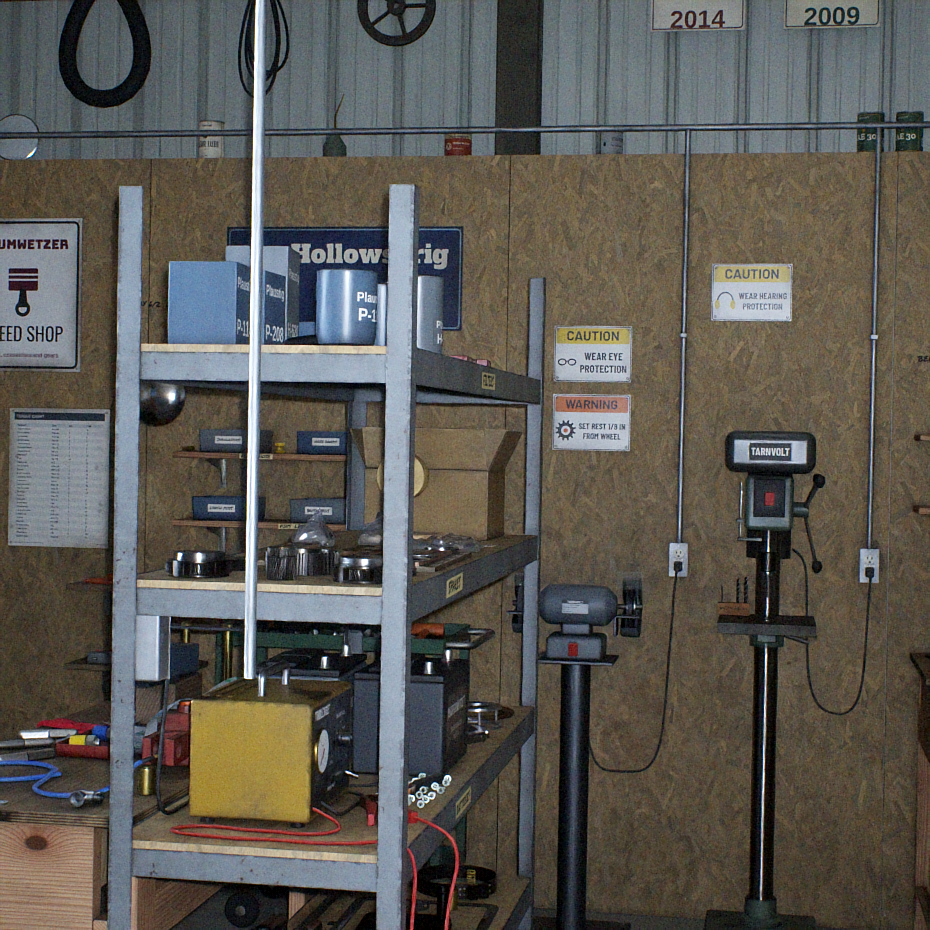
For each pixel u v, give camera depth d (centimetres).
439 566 294.1
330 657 341.6
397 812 258.2
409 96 581.5
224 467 579.4
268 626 546.0
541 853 562.8
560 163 559.1
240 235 577.7
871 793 544.5
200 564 269.8
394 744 258.2
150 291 583.6
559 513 560.5
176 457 559.9
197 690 384.9
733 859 552.2
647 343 554.9
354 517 412.7
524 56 564.5
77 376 588.5
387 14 569.4
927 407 540.1
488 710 371.5
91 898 285.9
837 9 546.6
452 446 379.2
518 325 562.1
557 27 572.9
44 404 590.7
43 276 590.0
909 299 540.7
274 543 577.2
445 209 565.8
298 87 588.1
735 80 563.1
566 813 526.8
